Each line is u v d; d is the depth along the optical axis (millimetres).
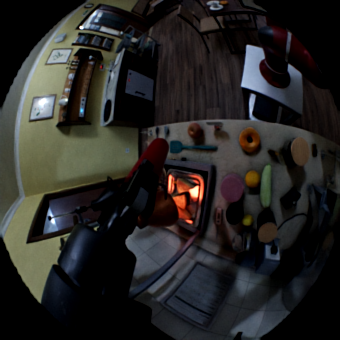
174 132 674
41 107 626
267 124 324
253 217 414
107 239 66
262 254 287
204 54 1087
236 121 423
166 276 392
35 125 626
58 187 1134
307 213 188
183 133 632
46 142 874
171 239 653
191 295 284
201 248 568
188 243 488
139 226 370
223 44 829
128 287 58
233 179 429
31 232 254
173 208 428
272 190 345
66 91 851
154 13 1018
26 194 581
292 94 208
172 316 190
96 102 1426
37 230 355
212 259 476
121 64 1166
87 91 1096
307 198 197
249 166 416
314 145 144
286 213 287
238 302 189
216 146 514
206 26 552
